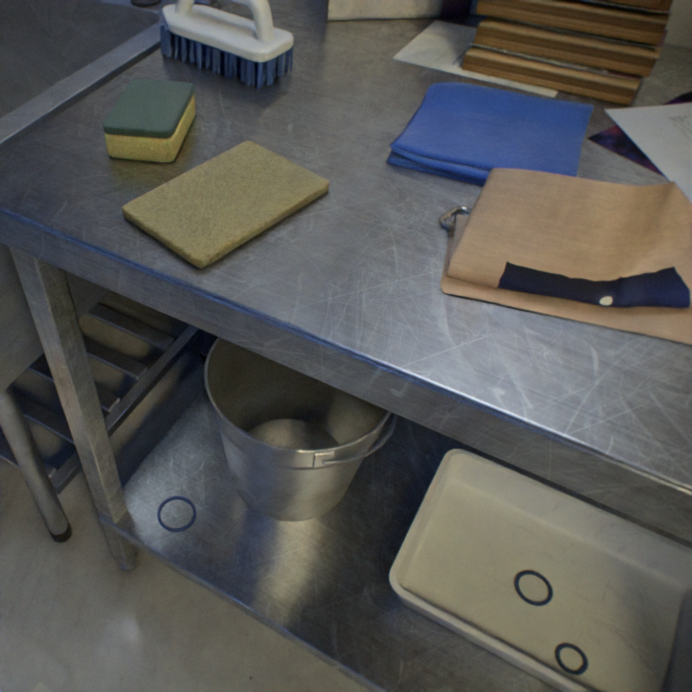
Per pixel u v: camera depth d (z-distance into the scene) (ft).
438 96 2.088
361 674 3.027
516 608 3.196
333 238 1.706
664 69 2.266
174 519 3.594
